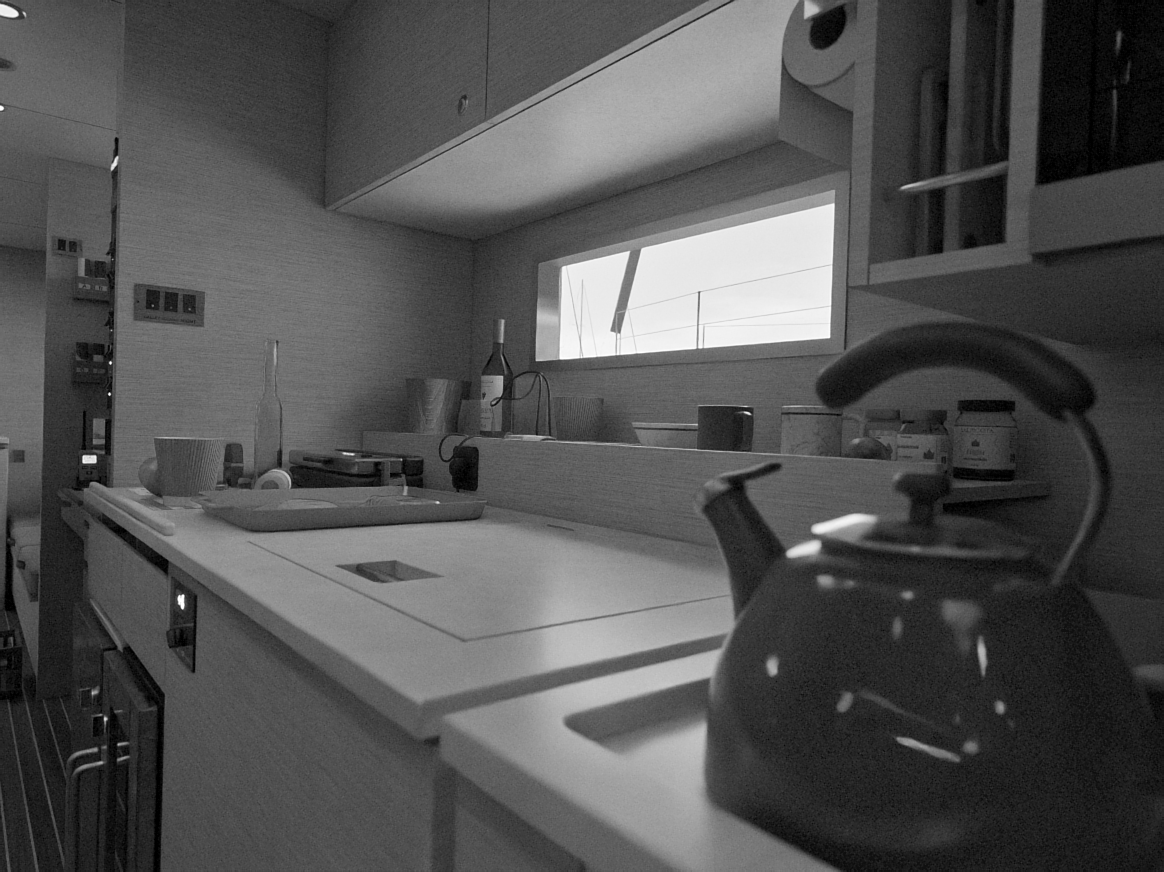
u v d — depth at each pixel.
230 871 0.715
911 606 0.290
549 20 1.111
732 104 1.145
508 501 1.369
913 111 0.643
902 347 0.343
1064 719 0.267
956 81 0.604
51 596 2.847
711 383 1.399
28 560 3.063
